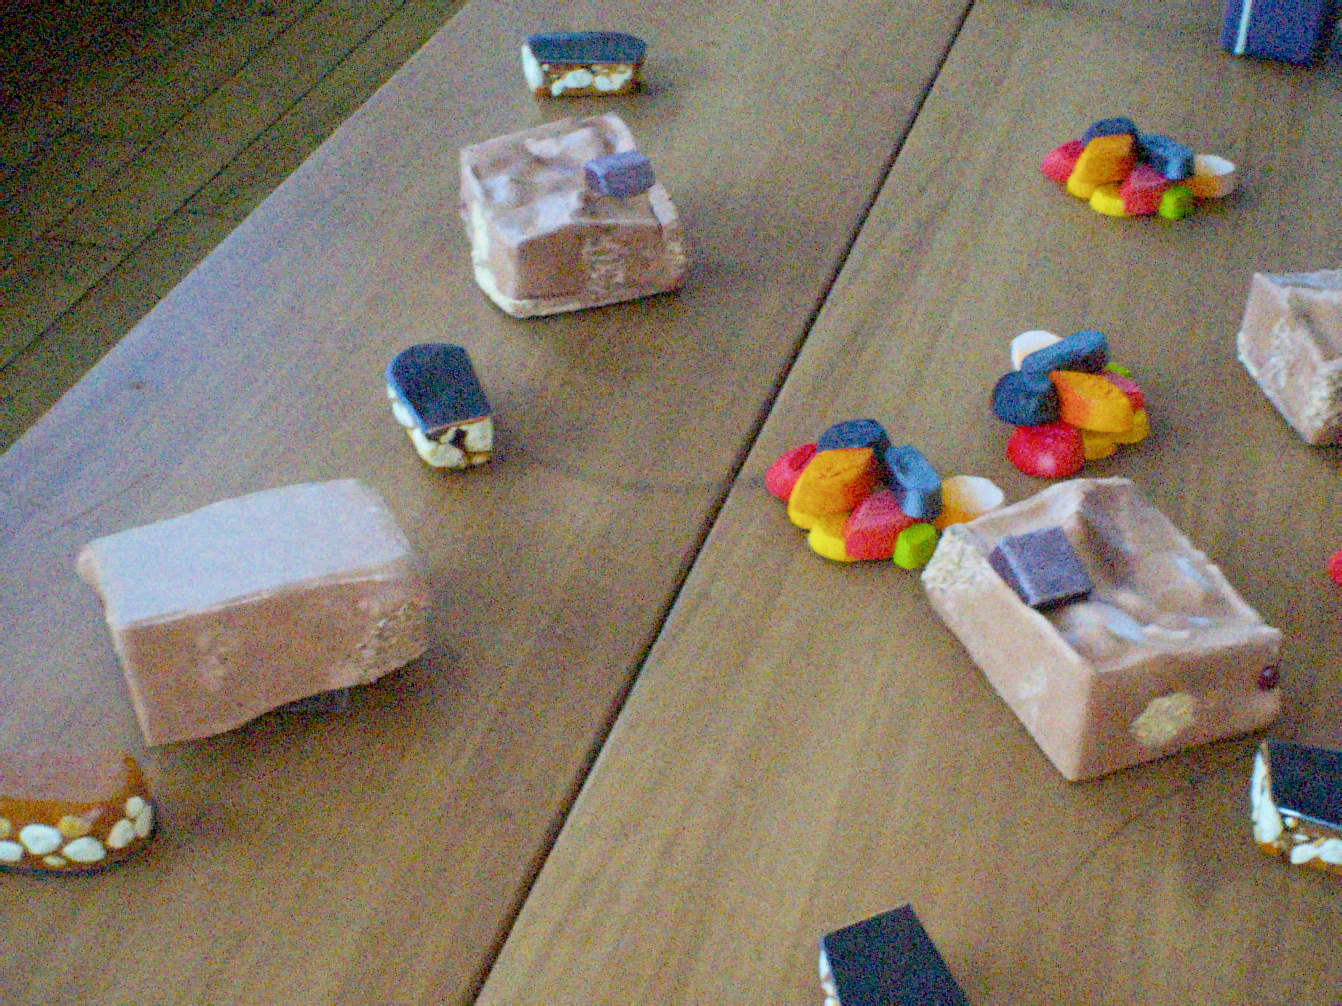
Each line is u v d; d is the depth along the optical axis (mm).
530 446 521
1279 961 381
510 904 393
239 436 525
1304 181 643
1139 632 417
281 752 428
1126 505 459
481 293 585
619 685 446
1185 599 433
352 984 377
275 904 393
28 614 466
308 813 413
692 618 464
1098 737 414
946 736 432
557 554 484
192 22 2598
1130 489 463
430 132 672
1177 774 423
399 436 525
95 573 437
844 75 709
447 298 583
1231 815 413
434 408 507
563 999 374
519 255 559
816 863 402
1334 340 517
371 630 425
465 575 477
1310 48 709
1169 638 416
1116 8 759
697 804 415
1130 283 590
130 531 449
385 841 407
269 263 600
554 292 569
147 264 2082
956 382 547
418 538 489
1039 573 428
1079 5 761
